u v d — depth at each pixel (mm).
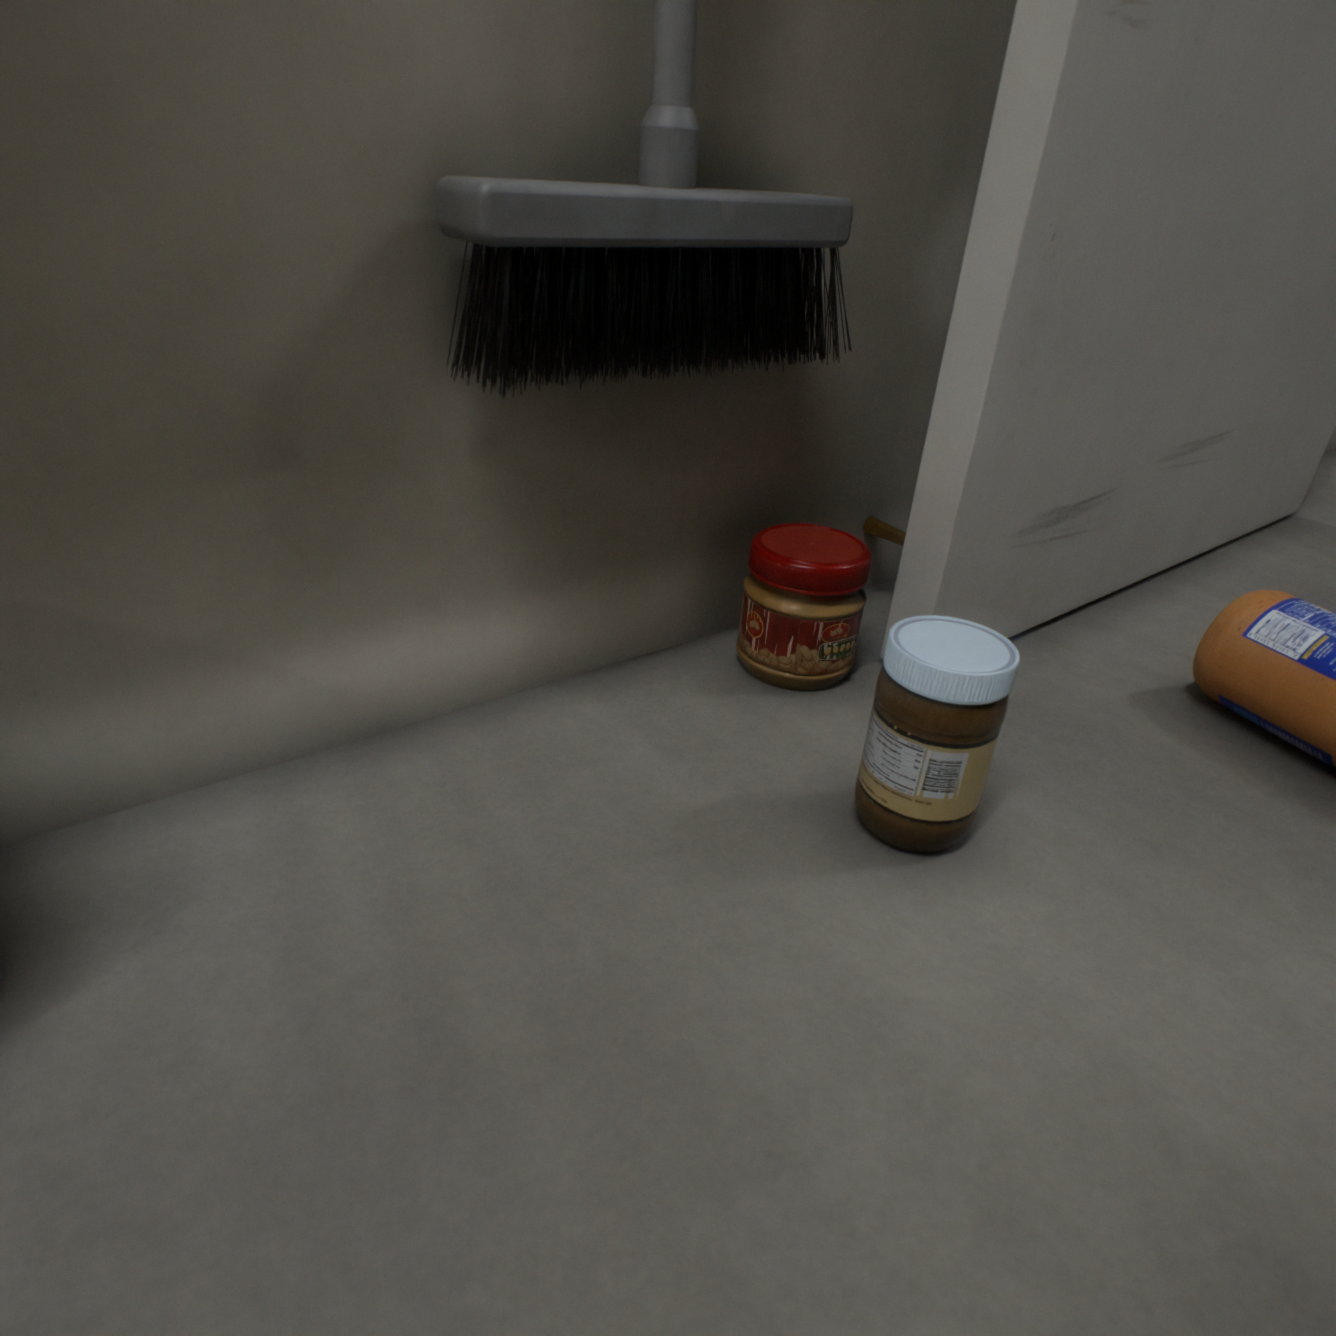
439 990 440
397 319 512
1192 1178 381
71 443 444
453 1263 334
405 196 486
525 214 462
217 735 554
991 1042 435
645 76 537
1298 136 745
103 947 450
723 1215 355
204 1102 382
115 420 451
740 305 568
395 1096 390
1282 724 664
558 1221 349
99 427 448
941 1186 371
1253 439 972
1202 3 585
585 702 677
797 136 619
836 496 807
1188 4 576
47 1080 386
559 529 641
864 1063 420
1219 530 1026
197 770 556
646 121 511
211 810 544
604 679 708
